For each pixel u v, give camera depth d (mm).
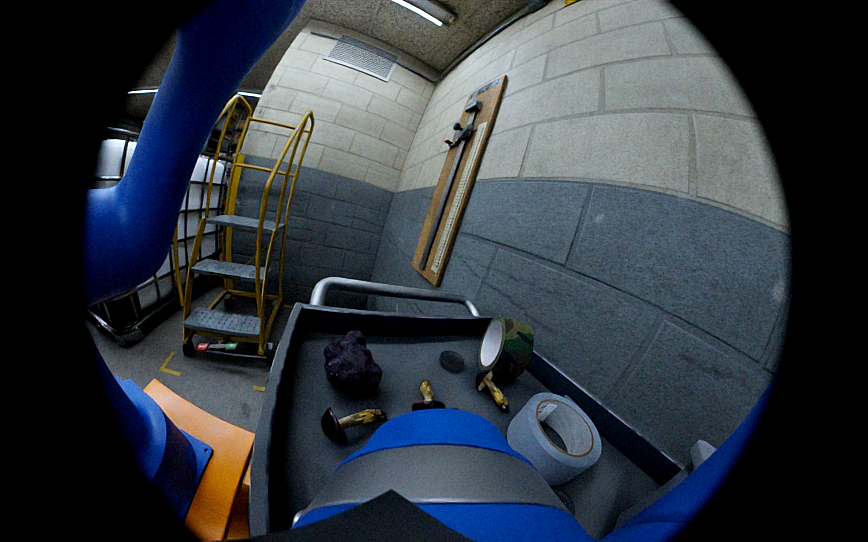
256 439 53
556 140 337
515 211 441
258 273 632
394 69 1004
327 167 1156
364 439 118
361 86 981
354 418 119
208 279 871
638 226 196
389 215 1484
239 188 843
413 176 1155
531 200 401
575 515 51
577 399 203
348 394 159
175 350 357
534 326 355
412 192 1110
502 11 406
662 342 142
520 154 434
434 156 928
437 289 701
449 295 421
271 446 57
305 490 55
